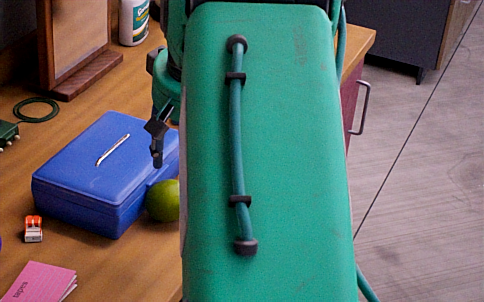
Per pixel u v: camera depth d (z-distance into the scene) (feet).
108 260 4.402
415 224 9.767
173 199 4.556
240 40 1.644
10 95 5.707
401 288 8.832
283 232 1.515
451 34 12.496
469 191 10.409
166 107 3.771
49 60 5.545
